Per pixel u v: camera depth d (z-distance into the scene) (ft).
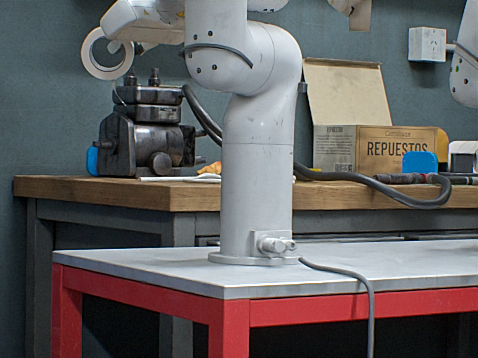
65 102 7.746
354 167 8.230
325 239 6.483
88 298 7.876
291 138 5.144
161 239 6.140
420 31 9.295
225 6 4.838
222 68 4.853
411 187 6.857
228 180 5.112
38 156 7.648
